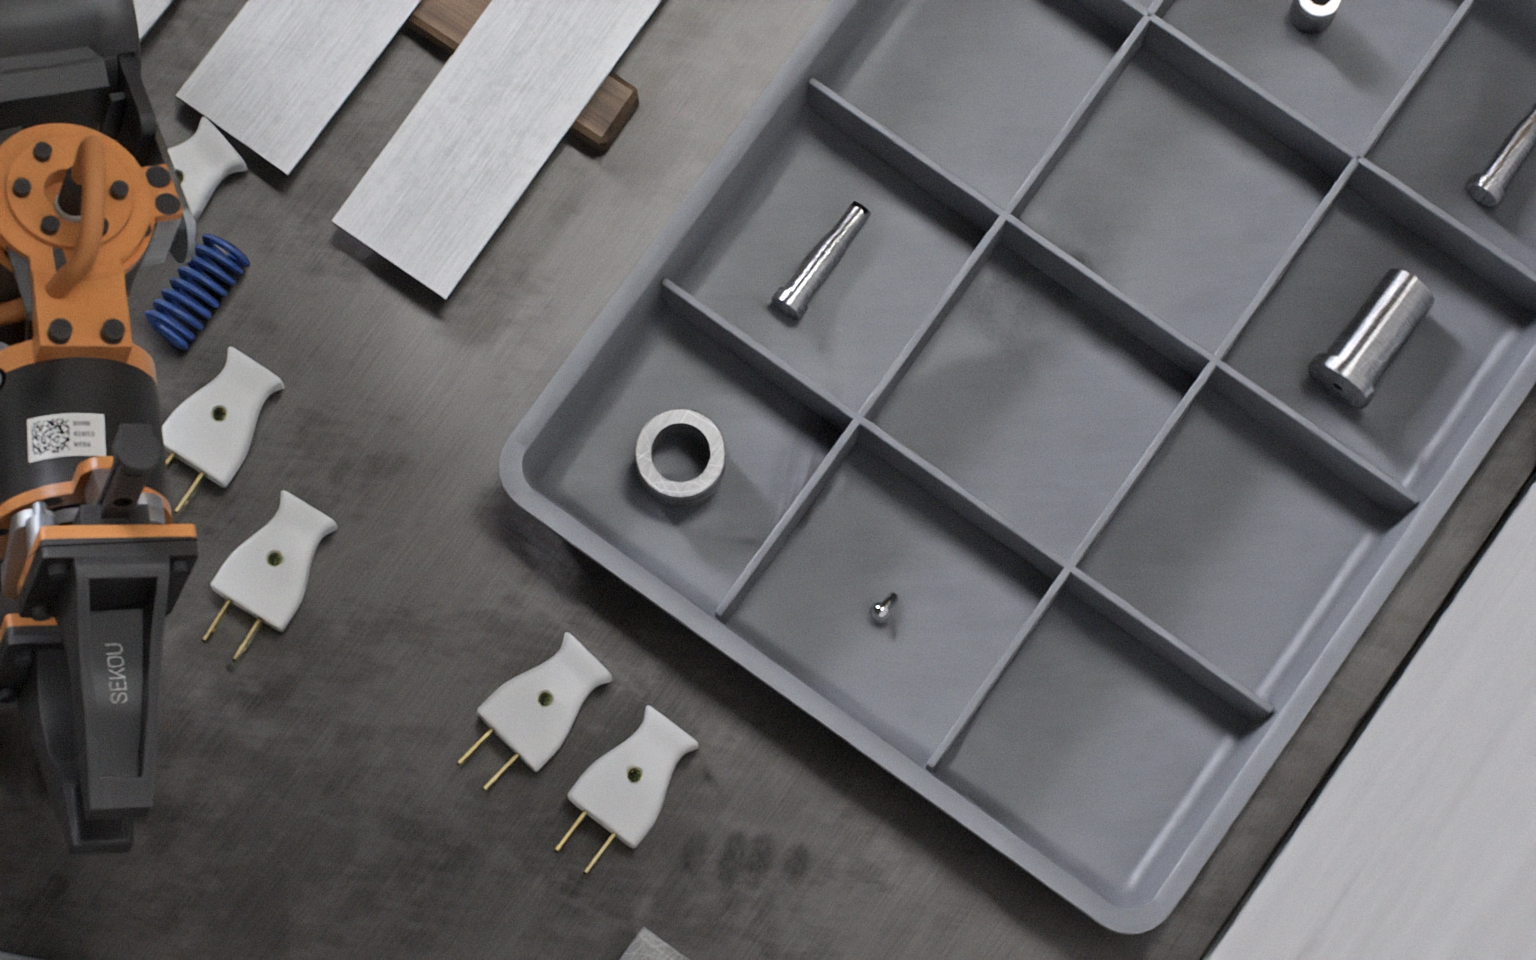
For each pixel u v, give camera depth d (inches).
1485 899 29.01
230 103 53.16
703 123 53.83
